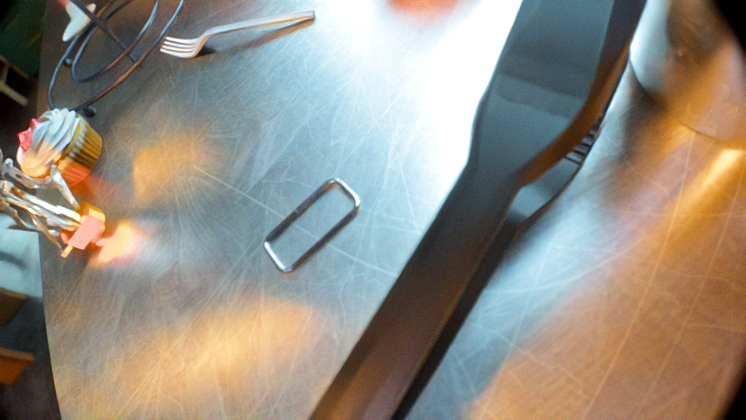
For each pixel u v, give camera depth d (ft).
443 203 0.387
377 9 0.812
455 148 0.604
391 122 0.670
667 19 0.402
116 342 0.689
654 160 0.487
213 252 0.691
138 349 0.663
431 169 0.604
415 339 0.362
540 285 0.480
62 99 1.247
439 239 0.377
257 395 0.551
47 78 1.416
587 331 0.439
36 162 0.844
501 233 0.505
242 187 0.732
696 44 0.376
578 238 0.486
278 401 0.536
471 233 0.365
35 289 5.415
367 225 0.603
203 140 0.834
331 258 0.601
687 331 0.396
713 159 0.456
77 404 0.664
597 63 0.344
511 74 0.386
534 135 0.362
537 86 0.371
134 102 1.021
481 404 0.448
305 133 0.732
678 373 0.383
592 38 0.348
